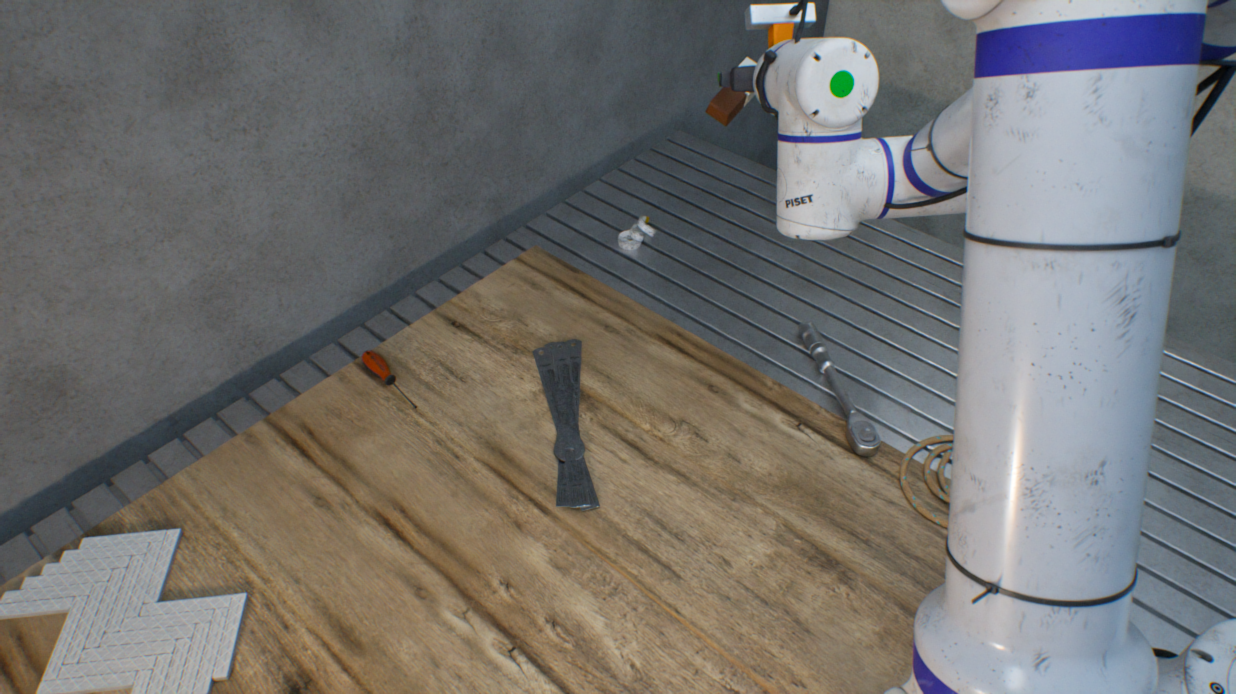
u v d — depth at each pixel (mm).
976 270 515
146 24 976
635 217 1551
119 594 978
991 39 477
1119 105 440
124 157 1026
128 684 900
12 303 1007
